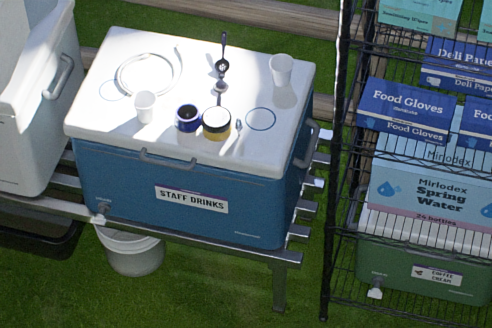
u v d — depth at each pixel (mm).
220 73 3143
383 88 2902
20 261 3766
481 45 3082
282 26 3407
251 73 3160
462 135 2829
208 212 3206
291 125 3043
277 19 3394
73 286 3704
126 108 3088
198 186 3117
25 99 3123
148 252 3618
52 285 3707
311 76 3156
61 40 3295
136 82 3146
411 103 2869
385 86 2906
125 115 3073
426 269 3342
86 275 3729
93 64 3193
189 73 3163
